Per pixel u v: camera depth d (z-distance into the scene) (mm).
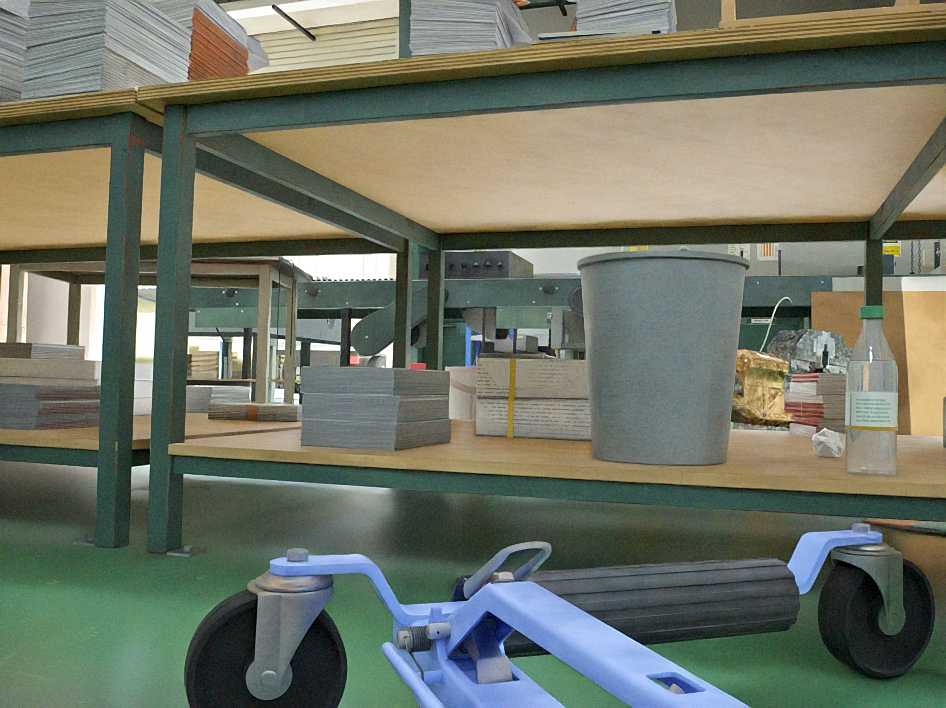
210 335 7341
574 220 2321
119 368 1406
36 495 1968
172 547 1376
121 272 1413
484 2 1632
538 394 1736
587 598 722
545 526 1736
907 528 1779
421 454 1295
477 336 8887
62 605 1042
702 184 1870
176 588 1147
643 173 1788
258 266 3624
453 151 1655
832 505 1074
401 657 533
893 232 2198
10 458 1478
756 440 1839
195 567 1278
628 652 403
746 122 1424
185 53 1652
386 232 2463
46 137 1486
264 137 1585
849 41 1076
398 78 1260
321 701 666
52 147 1481
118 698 747
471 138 1564
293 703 659
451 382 2672
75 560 1297
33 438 1454
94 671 813
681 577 764
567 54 1166
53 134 1481
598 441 1270
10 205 2252
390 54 9751
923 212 2087
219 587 1161
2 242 2904
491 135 1542
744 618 771
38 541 1433
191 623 986
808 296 4644
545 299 5102
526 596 506
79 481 2249
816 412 1943
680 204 2082
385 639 948
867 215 2145
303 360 8026
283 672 639
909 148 1542
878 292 2195
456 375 2684
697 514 1944
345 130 1530
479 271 5403
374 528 1664
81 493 2025
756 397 3526
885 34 1050
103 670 817
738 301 1243
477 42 1632
